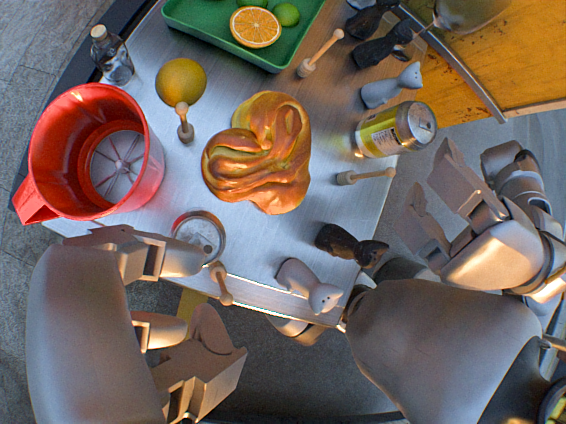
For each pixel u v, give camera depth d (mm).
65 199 173
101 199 250
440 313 304
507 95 576
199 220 212
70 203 177
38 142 139
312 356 1385
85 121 195
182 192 296
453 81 647
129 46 251
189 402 84
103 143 253
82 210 182
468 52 518
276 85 332
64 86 224
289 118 294
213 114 303
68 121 170
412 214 204
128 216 272
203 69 282
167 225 291
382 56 352
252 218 331
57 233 235
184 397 80
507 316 242
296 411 1372
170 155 287
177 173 292
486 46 467
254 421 901
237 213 324
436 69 636
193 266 156
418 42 434
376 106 372
